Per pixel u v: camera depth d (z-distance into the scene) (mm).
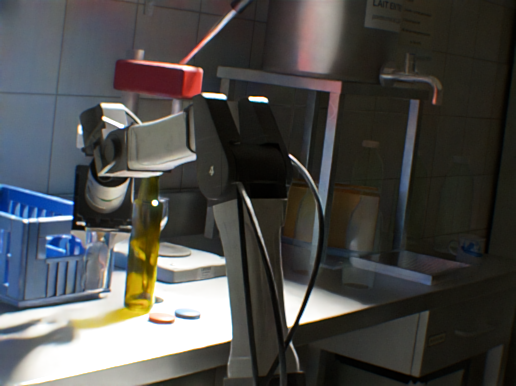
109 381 1334
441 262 2264
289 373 1144
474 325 2280
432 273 2126
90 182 1421
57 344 1392
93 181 1407
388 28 2249
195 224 2364
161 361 1412
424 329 2089
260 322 1124
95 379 1312
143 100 2217
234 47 2430
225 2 2376
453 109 3378
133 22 2151
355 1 2191
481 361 3754
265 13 2502
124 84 1973
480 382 3758
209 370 2563
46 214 1762
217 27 1949
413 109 2407
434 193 3367
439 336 2139
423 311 2023
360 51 2212
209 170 1155
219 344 1511
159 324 1562
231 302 1156
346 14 2192
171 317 1577
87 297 1662
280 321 982
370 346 2167
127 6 2128
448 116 3357
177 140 1249
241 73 2261
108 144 1354
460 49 3351
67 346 1389
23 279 1527
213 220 2333
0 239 1558
